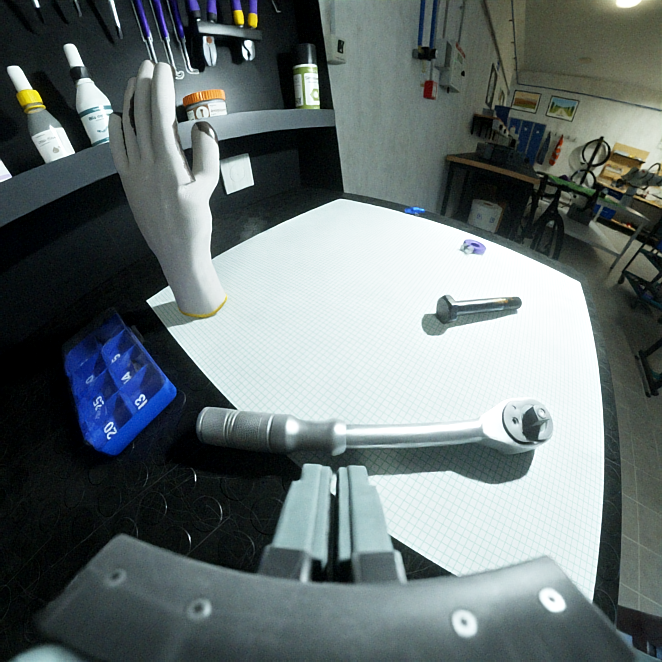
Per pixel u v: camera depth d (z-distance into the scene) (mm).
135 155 130
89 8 113
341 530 50
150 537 104
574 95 2704
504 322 222
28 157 151
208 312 242
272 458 147
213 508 123
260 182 517
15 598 59
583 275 293
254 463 145
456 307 205
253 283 284
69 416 160
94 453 139
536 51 2135
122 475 131
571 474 113
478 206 1683
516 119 3604
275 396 180
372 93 646
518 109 3640
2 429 141
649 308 1489
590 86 2410
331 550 107
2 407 159
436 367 190
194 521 116
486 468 130
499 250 335
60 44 116
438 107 1062
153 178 138
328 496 68
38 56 108
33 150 151
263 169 503
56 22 102
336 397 178
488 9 843
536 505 106
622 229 3500
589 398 150
